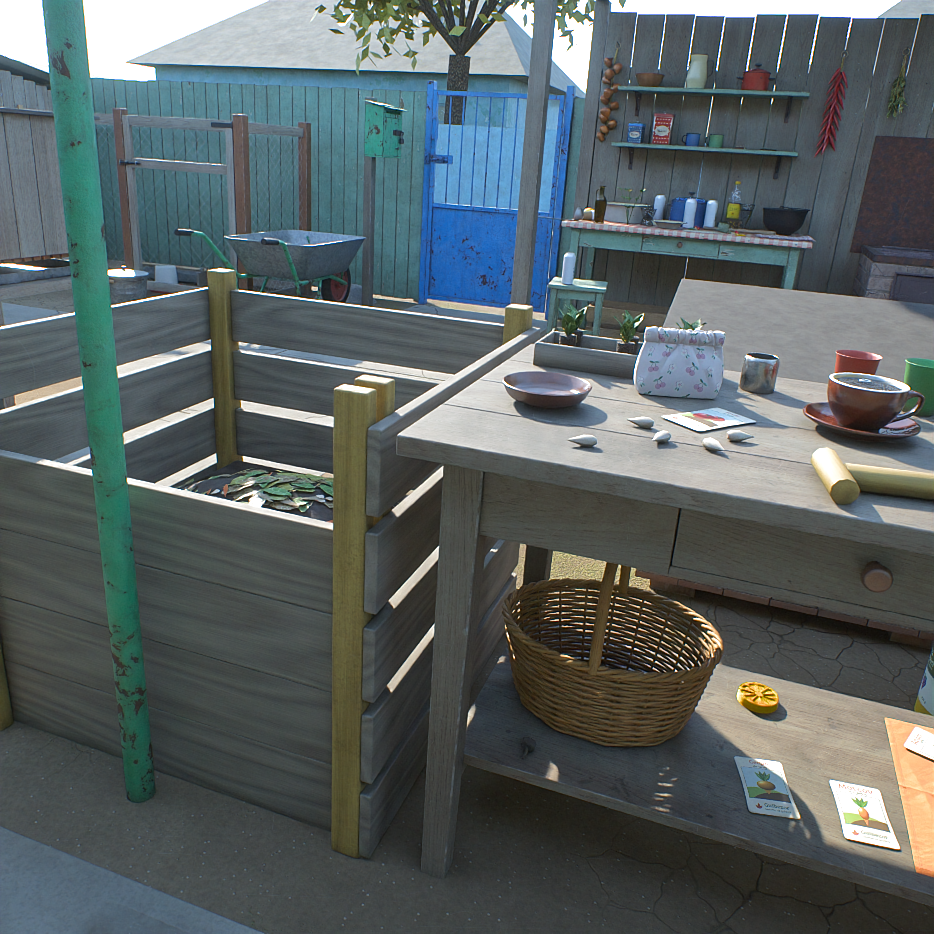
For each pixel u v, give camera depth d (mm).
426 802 1238
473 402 1163
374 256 6229
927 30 4513
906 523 843
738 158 5033
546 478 958
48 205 3078
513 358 1438
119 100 6569
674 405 1214
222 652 1307
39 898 1198
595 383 1308
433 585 1356
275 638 1257
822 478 916
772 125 4915
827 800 1213
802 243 4420
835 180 4890
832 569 925
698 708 1402
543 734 1313
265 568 1220
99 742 1488
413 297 6223
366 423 1043
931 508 887
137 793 1377
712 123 5023
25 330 1479
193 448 2007
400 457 1117
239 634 1281
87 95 1011
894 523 841
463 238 5907
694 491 901
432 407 1202
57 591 1398
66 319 1563
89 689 1451
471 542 1067
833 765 1286
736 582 969
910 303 2320
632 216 5016
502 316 5907
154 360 4135
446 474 1048
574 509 1012
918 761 1306
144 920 1175
